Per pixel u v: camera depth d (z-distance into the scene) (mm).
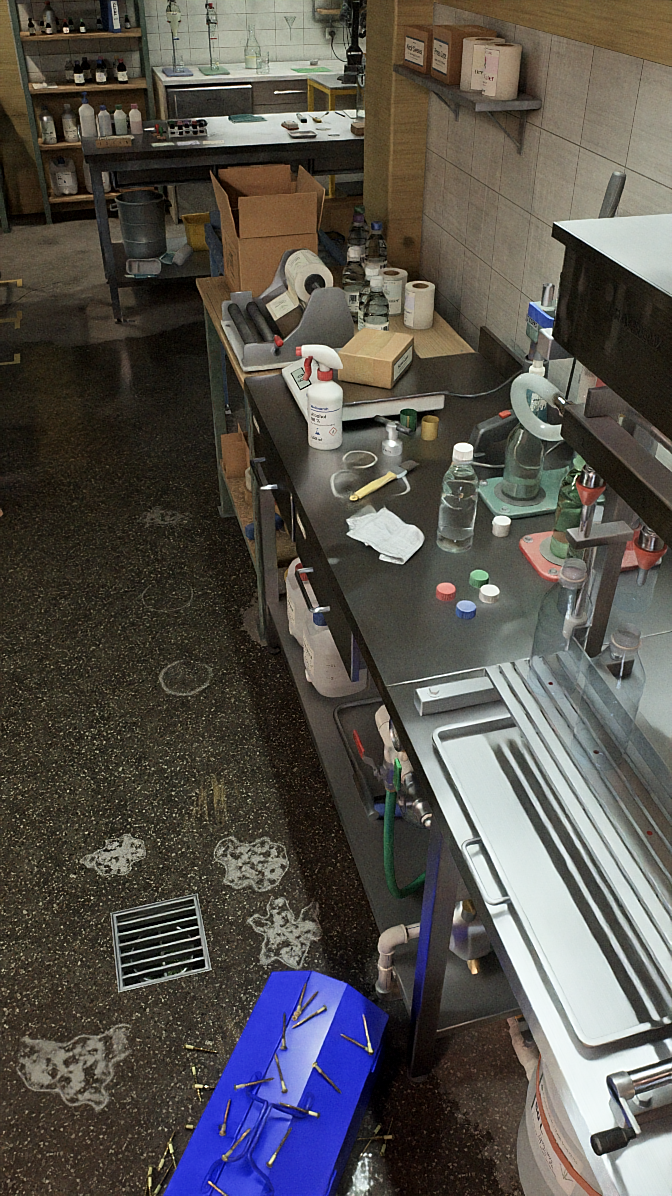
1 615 2925
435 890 1378
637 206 1860
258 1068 1601
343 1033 1657
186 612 2942
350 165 4736
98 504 3449
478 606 1559
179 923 2071
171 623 2898
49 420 3986
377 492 1848
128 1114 1735
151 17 6005
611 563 1269
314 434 1966
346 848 2227
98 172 4394
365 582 1611
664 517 886
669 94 1699
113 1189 1631
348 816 2055
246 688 2667
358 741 1591
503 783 1249
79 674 2709
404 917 1853
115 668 2731
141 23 5742
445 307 2960
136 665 2742
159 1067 1806
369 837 2009
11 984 1941
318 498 1828
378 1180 1647
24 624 2890
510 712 1207
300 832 2264
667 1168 871
